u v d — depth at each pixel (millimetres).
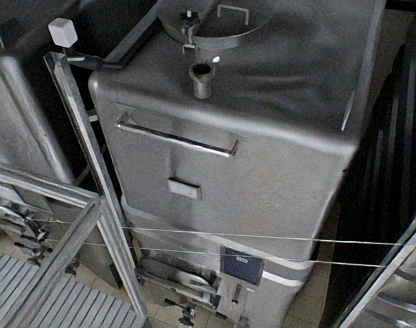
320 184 1129
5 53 1304
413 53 1787
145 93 1160
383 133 1989
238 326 2139
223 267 1734
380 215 1464
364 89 1153
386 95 2194
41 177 1137
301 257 1491
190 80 1189
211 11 1311
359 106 1100
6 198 2198
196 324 2620
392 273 1251
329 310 2134
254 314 2112
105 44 1766
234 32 1255
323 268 2867
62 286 1901
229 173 1255
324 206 1215
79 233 1010
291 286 1653
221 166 1243
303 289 2765
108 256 2438
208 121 1111
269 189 1238
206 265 1877
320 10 1444
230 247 1592
